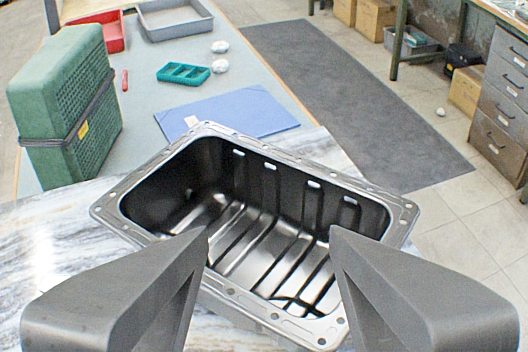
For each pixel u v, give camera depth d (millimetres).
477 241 1797
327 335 434
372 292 101
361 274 110
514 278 1630
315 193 635
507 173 2079
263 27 3496
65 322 69
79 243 694
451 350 67
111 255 677
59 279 616
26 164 1043
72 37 888
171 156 657
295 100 1235
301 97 2663
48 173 888
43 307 72
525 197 1921
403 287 87
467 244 1788
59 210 751
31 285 623
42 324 68
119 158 1053
